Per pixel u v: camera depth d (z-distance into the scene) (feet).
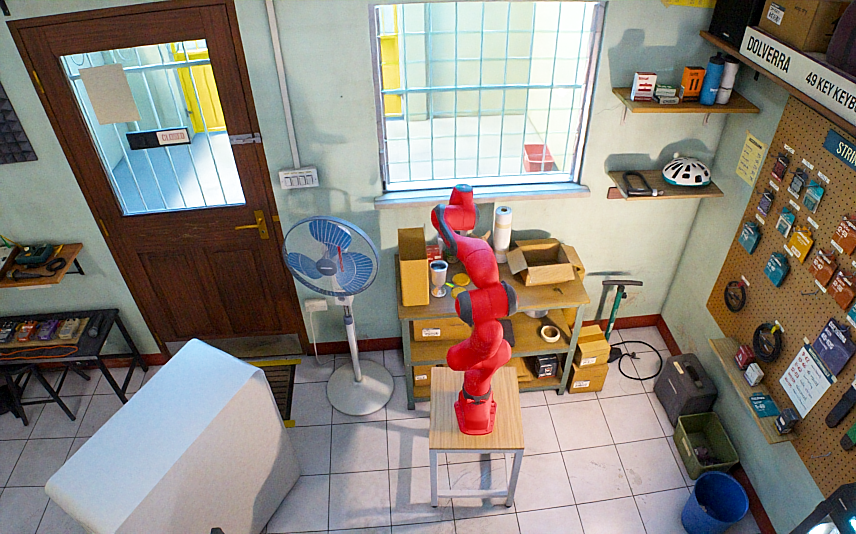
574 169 8.580
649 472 8.569
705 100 7.058
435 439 7.084
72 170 7.443
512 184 8.627
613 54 7.208
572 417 9.471
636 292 10.432
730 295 8.099
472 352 6.321
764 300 7.385
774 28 5.632
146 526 5.434
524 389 9.623
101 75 6.660
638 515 8.000
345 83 7.139
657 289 10.448
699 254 9.246
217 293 9.356
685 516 7.699
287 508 8.176
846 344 5.783
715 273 8.770
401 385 10.084
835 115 4.757
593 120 7.877
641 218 9.215
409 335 8.357
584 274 9.479
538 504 8.216
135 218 8.142
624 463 8.721
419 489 8.455
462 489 8.447
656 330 11.066
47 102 6.723
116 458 5.657
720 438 8.589
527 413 9.563
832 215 5.937
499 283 5.895
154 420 6.067
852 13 4.540
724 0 6.414
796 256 6.578
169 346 10.107
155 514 5.530
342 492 8.408
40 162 7.283
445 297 8.320
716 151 8.414
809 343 6.480
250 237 8.648
